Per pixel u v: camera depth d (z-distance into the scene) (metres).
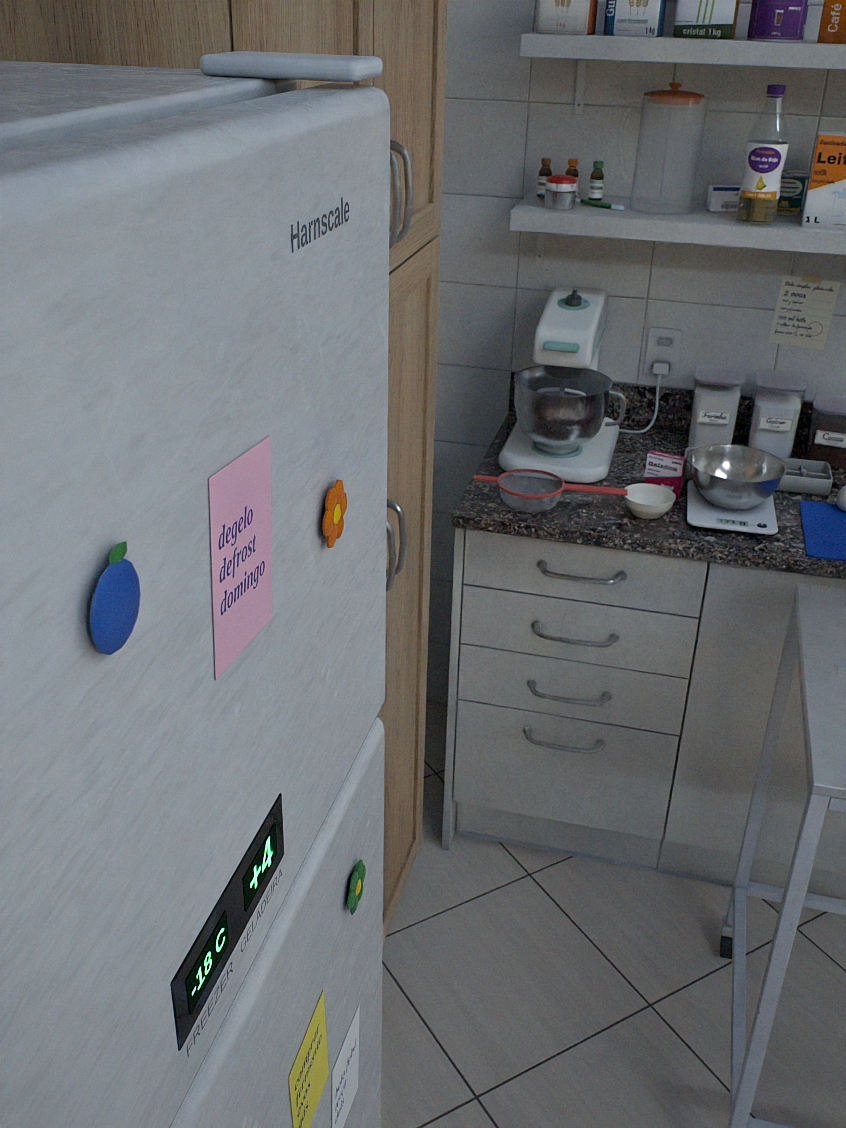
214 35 0.995
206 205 0.457
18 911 0.389
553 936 2.357
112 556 0.408
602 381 2.325
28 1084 0.413
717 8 2.001
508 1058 2.085
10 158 0.372
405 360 1.725
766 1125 1.753
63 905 0.421
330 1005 0.866
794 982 2.262
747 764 2.268
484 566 2.214
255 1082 0.698
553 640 2.201
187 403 0.466
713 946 2.343
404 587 1.940
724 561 2.034
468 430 2.717
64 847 0.415
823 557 1.998
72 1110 0.452
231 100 0.618
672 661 2.203
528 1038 2.126
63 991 0.430
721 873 2.493
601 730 2.321
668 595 2.139
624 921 2.400
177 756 0.507
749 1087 1.705
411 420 1.819
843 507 2.160
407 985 2.232
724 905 2.449
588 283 2.481
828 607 1.844
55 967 0.421
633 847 2.523
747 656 2.155
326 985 0.845
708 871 2.499
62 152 0.387
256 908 0.651
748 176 2.084
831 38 1.963
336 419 0.672
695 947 2.339
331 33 1.209
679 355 2.497
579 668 2.266
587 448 2.360
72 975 0.436
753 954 2.326
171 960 0.534
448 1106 1.992
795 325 2.407
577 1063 2.079
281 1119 0.771
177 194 0.431
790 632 1.940
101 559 0.412
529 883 2.495
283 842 0.681
